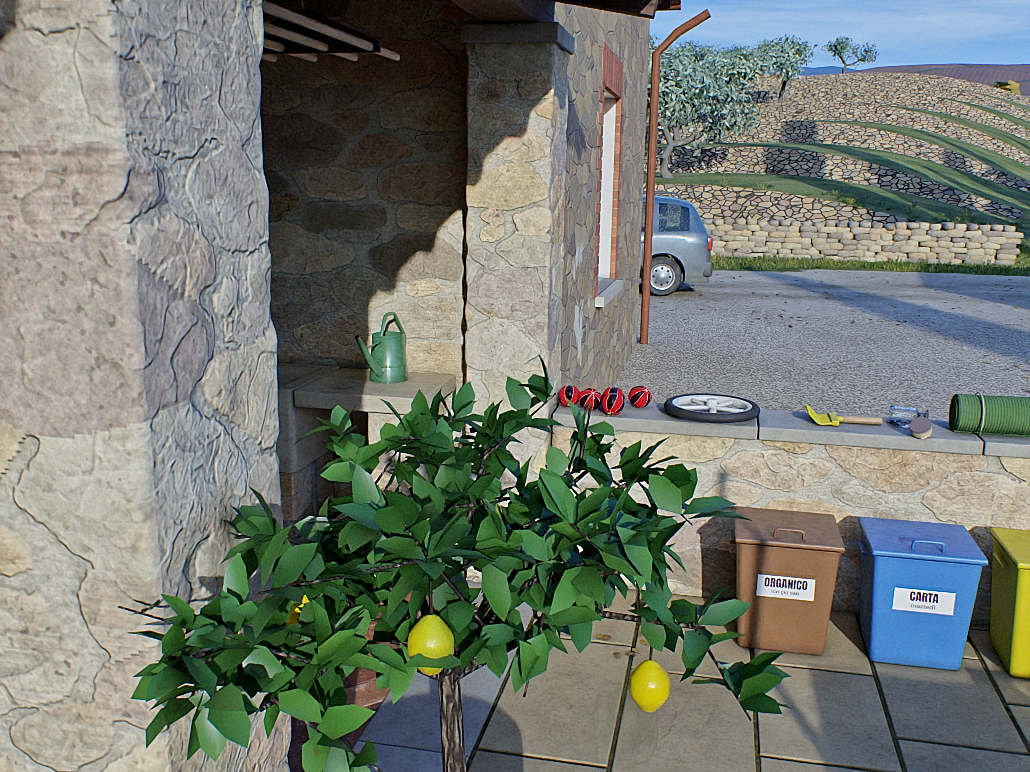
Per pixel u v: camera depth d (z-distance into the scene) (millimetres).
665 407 3891
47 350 1124
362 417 4406
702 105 37802
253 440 1403
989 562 3686
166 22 1128
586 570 1129
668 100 37790
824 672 3362
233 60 1281
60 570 1194
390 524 1027
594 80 5812
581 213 5604
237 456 1353
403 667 1163
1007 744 2943
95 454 1137
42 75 1054
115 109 1051
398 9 3991
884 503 3723
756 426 3758
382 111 4093
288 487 4035
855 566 3802
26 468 1169
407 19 3993
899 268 19146
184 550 1223
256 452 1420
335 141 4166
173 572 1202
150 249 1116
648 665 1279
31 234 1097
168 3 1129
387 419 3877
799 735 2974
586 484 3965
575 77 5097
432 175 4102
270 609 987
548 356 3829
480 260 3781
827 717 3077
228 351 1314
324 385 3979
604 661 3416
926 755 2882
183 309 1195
